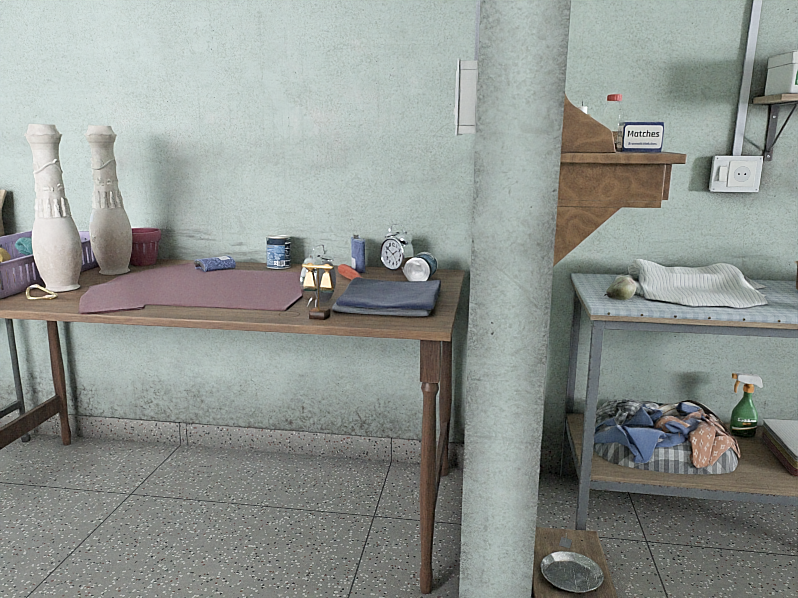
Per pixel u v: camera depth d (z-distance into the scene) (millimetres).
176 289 2034
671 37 2110
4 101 2504
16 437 2438
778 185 2169
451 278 2233
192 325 1729
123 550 2056
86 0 2363
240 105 2372
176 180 2478
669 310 1845
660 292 1993
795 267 2225
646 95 2162
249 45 2315
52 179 1942
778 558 2040
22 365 2781
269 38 2299
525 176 928
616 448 2075
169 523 2198
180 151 2448
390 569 1973
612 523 2214
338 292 2028
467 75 1015
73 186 2546
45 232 1947
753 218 2206
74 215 2576
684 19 2093
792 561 2026
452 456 2576
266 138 2387
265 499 2344
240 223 2481
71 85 2448
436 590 1885
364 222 2409
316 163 2382
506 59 894
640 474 2013
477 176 938
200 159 2444
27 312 1794
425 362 1687
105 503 2315
